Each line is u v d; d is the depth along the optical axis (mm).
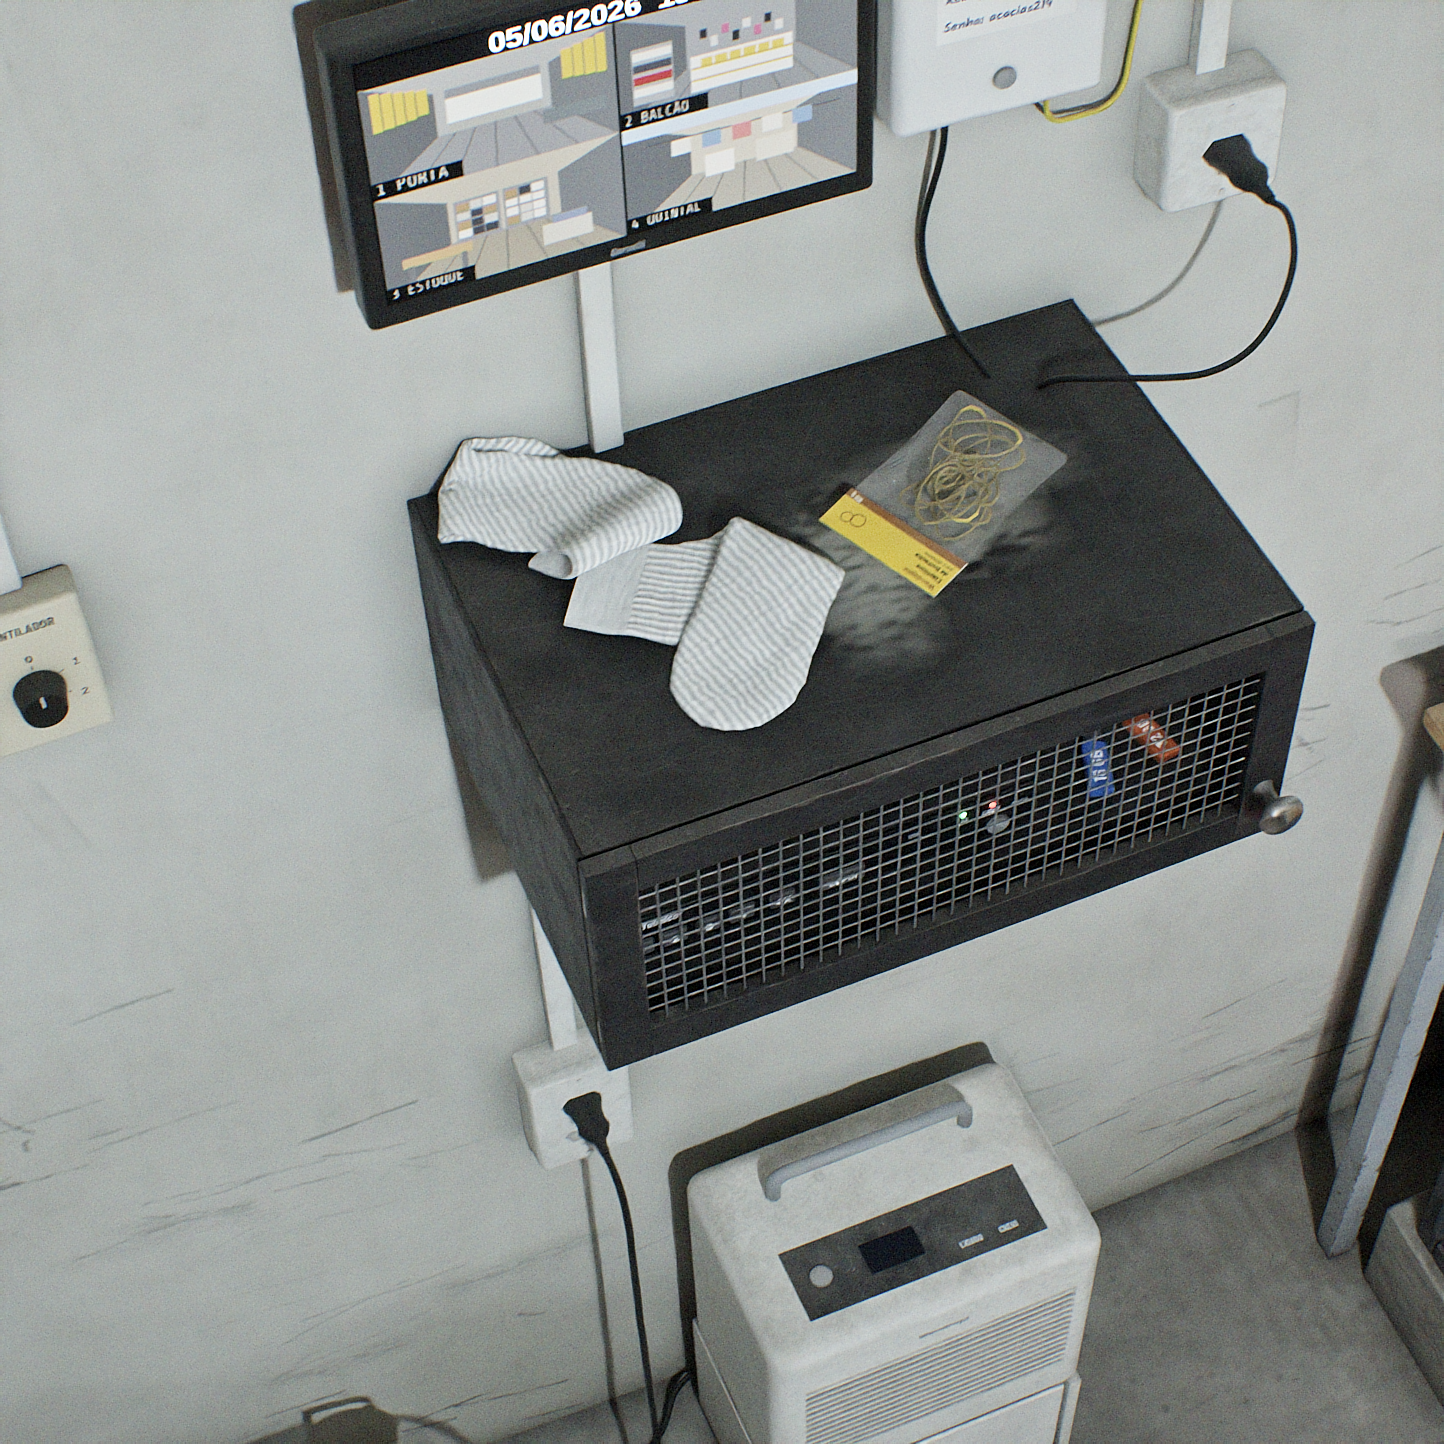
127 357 1463
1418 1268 2577
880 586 1576
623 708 1522
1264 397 1893
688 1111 2301
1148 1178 2783
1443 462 2041
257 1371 2347
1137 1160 2739
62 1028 1876
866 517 1603
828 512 1610
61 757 1675
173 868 1798
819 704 1520
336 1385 2422
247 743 1736
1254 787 1658
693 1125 2322
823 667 1537
